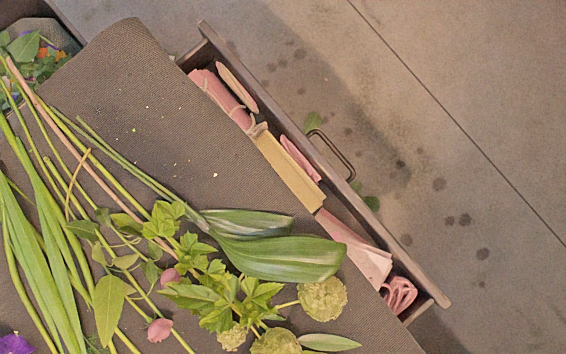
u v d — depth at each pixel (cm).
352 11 183.7
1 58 93.1
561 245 179.8
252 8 183.7
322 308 85.1
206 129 92.7
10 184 91.2
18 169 92.4
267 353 84.6
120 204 91.5
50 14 138.3
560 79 182.5
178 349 91.0
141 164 92.6
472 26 183.4
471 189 180.7
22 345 89.7
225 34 183.3
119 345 91.2
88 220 90.7
